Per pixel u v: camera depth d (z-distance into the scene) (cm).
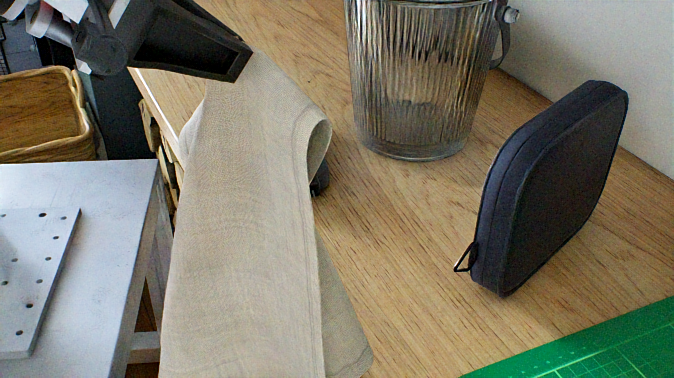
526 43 74.9
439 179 60.9
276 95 31.4
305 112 30.5
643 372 43.3
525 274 49.0
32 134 164.2
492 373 43.1
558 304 48.4
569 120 43.8
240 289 40.6
